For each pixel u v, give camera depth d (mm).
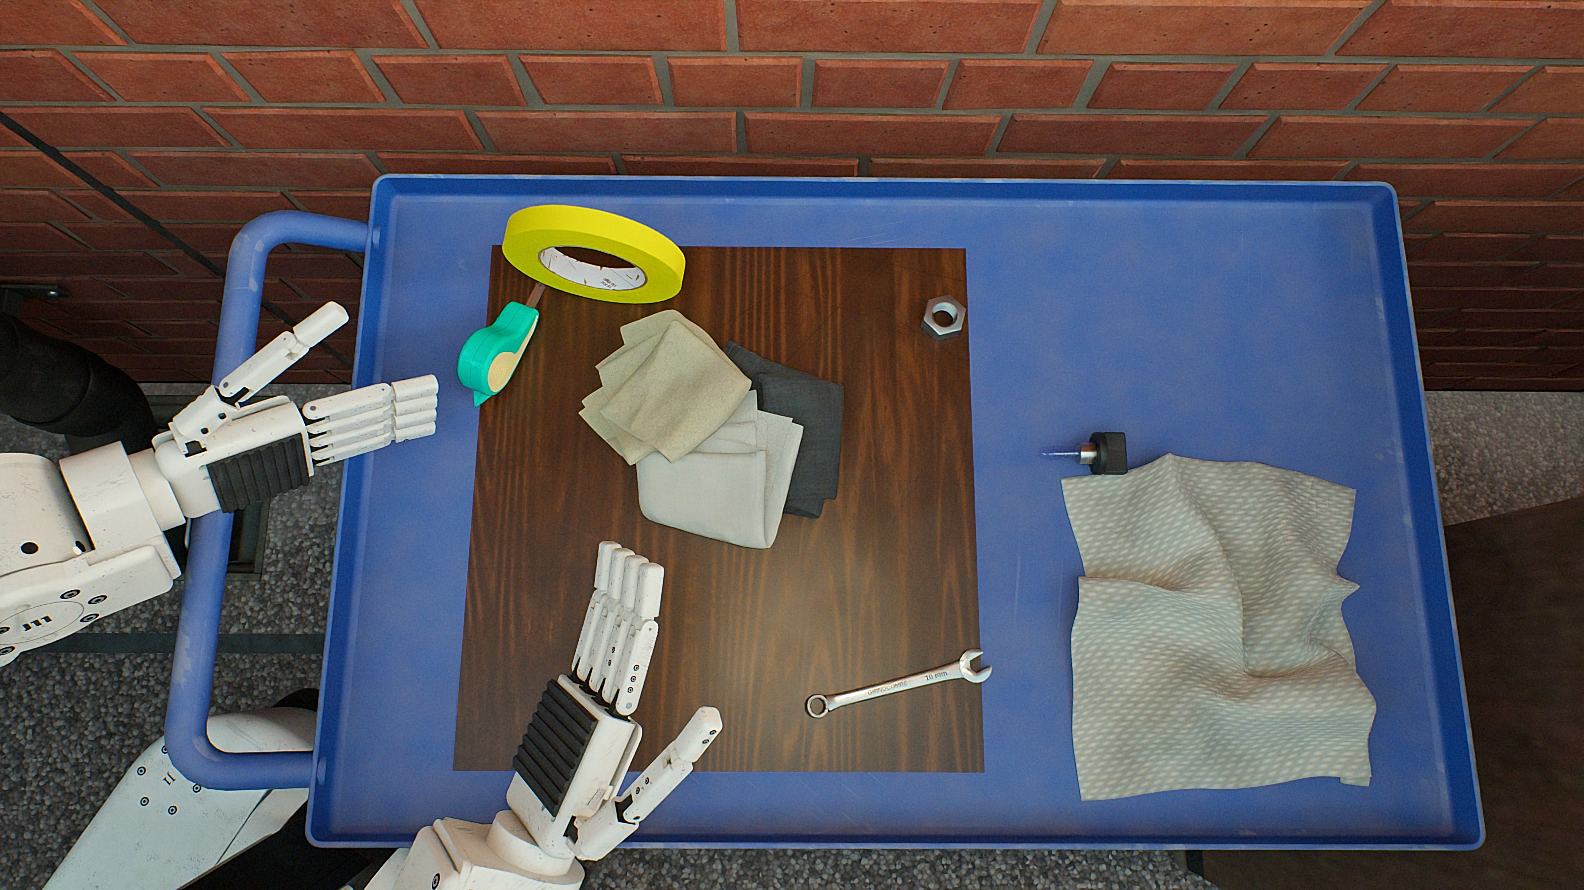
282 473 671
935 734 726
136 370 1561
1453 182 944
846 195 813
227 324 725
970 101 811
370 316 774
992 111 834
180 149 901
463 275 800
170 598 1551
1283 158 909
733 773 719
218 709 1515
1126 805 717
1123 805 717
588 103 816
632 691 569
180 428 592
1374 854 966
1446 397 1640
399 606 743
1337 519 762
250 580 1559
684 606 744
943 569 752
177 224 1049
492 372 733
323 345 1445
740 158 908
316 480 1593
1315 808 718
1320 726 703
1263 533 753
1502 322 1322
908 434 774
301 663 1531
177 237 1083
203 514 667
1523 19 707
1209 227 815
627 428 741
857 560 753
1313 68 767
